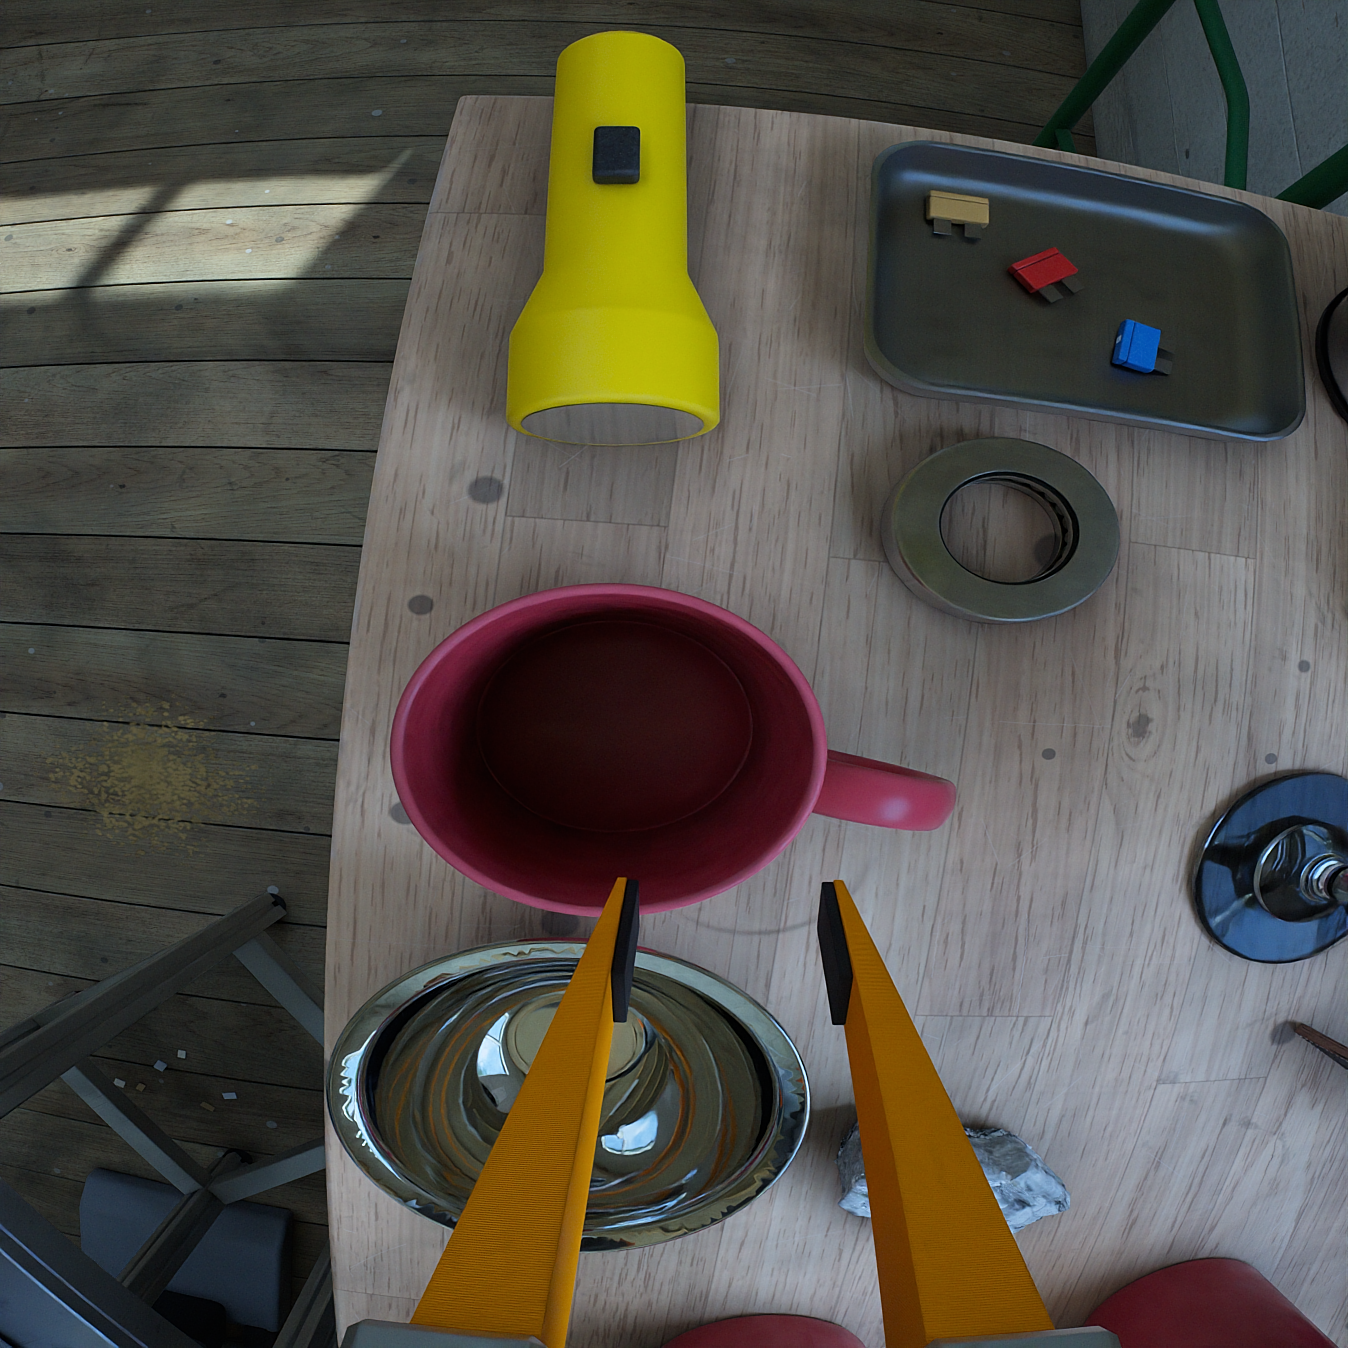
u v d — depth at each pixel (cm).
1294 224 28.6
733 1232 30.0
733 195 28.4
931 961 29.6
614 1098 29.4
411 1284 30.0
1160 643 29.2
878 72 115.2
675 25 114.5
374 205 115.5
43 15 112.4
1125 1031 29.8
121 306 115.7
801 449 28.8
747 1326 29.4
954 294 28.3
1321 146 67.8
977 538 29.0
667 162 24.3
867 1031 13.0
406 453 28.7
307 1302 65.5
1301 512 29.1
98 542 117.3
